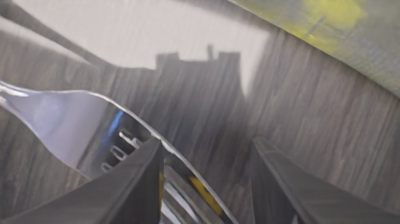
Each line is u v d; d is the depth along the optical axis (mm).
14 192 250
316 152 248
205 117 246
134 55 242
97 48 242
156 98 245
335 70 243
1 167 248
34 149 247
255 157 130
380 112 246
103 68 243
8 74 243
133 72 243
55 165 248
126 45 242
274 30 241
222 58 243
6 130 246
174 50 242
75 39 241
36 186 250
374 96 245
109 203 83
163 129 246
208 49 242
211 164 248
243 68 243
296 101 245
